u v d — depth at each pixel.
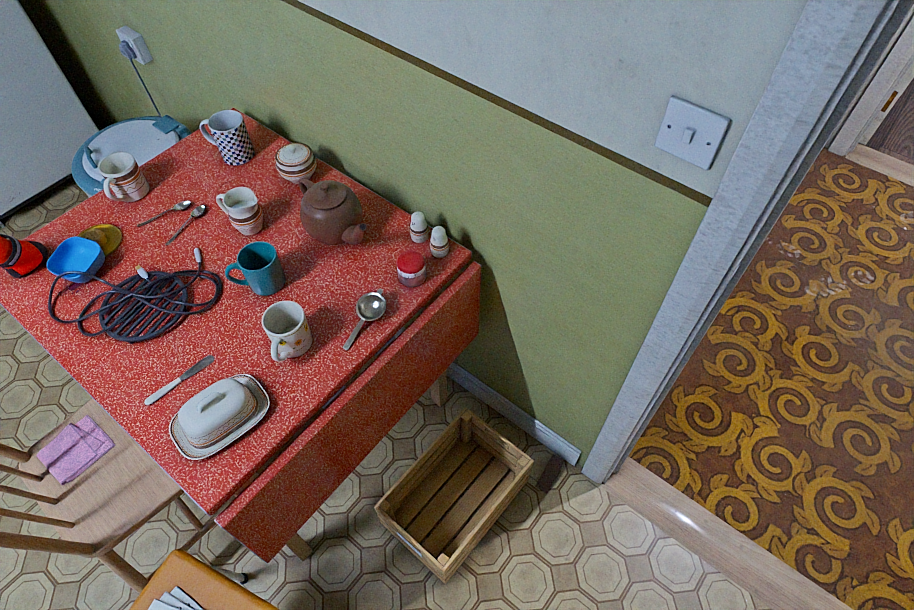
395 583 1.654
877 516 1.748
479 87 1.045
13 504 1.786
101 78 2.344
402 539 1.634
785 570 1.663
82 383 1.177
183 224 1.404
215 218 1.427
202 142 1.584
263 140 1.587
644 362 1.241
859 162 2.607
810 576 1.656
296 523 1.296
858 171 2.576
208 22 1.508
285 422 1.126
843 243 2.345
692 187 0.897
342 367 1.193
